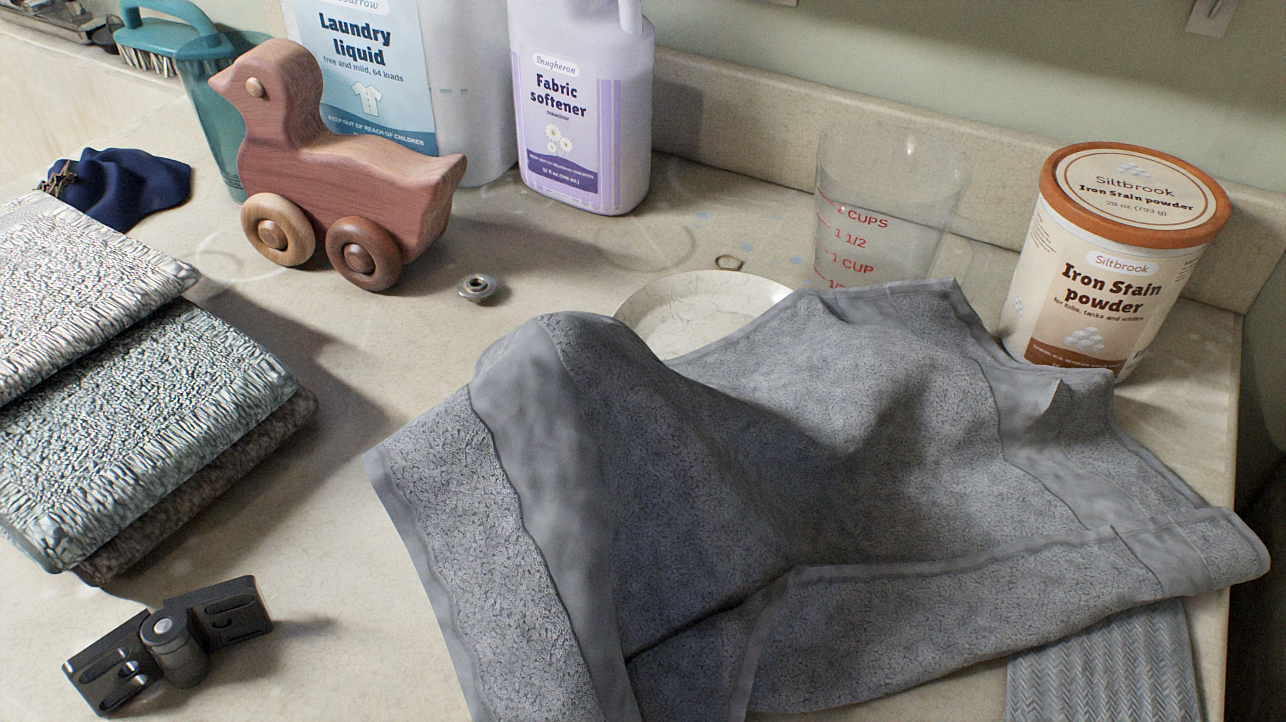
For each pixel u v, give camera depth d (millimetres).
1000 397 533
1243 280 644
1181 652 455
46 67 1027
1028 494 520
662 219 735
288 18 723
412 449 341
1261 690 607
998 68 654
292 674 443
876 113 695
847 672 440
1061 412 534
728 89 740
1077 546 486
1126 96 627
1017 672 446
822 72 716
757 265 693
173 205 728
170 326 534
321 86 620
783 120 734
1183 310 664
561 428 349
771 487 480
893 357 540
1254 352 692
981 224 710
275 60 589
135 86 973
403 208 618
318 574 485
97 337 508
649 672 422
